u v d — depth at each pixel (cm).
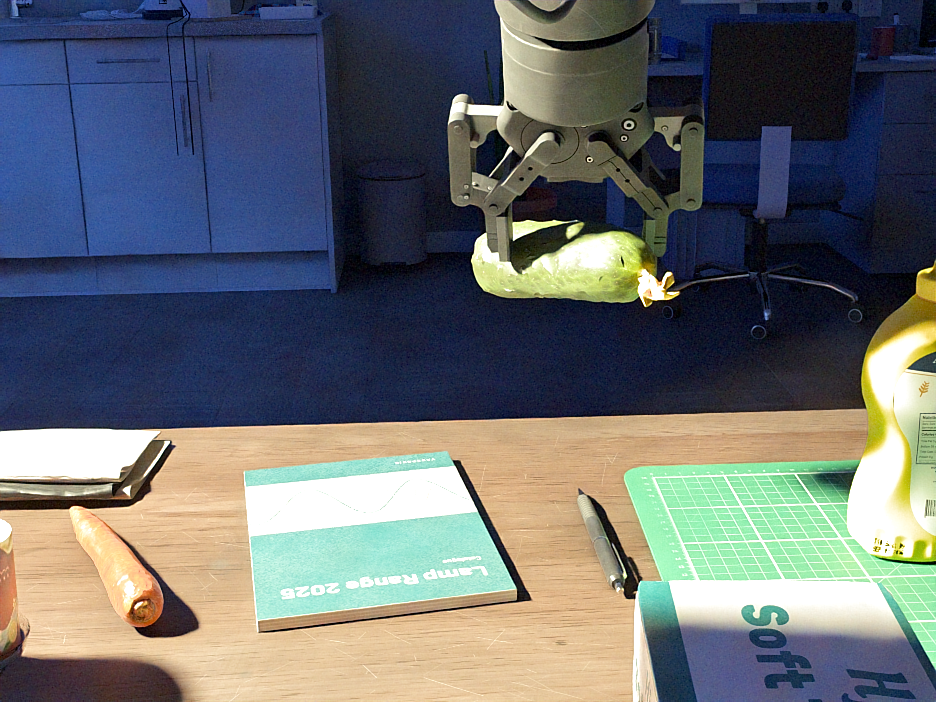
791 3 448.7
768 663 50.1
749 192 357.4
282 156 402.2
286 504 81.0
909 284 414.6
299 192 406.0
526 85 60.9
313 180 404.9
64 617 69.0
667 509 80.3
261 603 68.5
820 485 83.5
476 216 468.8
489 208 69.0
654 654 50.9
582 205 468.9
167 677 63.0
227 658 64.7
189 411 309.7
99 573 71.7
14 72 391.3
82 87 393.4
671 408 305.7
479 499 83.0
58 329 381.3
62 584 72.7
